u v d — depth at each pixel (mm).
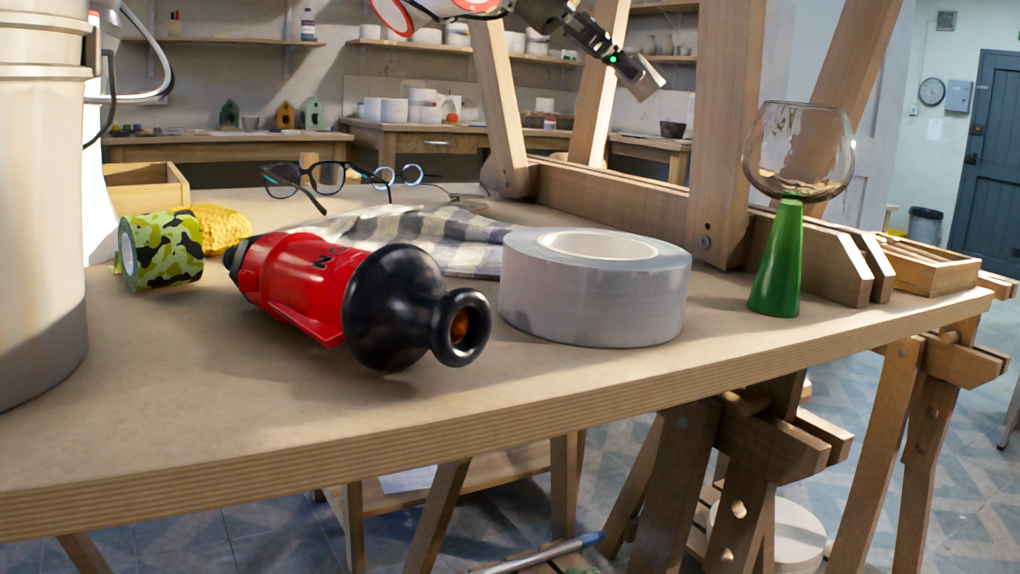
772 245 490
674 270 402
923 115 5755
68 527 217
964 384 897
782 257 485
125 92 2736
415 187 1021
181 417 272
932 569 1405
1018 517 1610
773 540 790
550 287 398
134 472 228
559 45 3912
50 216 263
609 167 4270
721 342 428
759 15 505
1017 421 2193
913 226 5681
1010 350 3146
